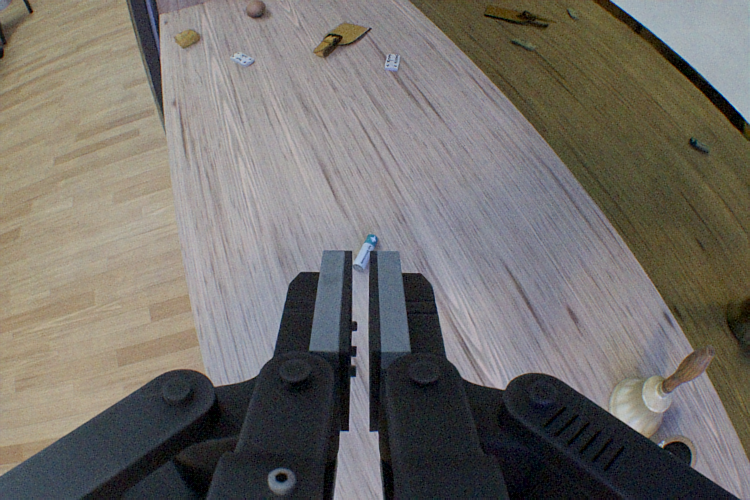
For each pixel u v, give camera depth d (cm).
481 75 83.9
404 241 60.8
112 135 154.7
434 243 60.6
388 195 65.4
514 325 53.5
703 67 34.5
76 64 189.3
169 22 99.0
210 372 49.7
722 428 42.7
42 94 175.8
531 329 53.1
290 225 62.2
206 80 82.7
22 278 117.0
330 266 10.3
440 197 65.3
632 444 5.7
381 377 7.9
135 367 103.4
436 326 9.2
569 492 7.0
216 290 56.1
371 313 8.9
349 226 62.1
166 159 146.2
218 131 73.6
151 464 5.8
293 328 9.1
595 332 52.6
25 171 145.0
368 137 72.5
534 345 51.9
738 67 30.2
